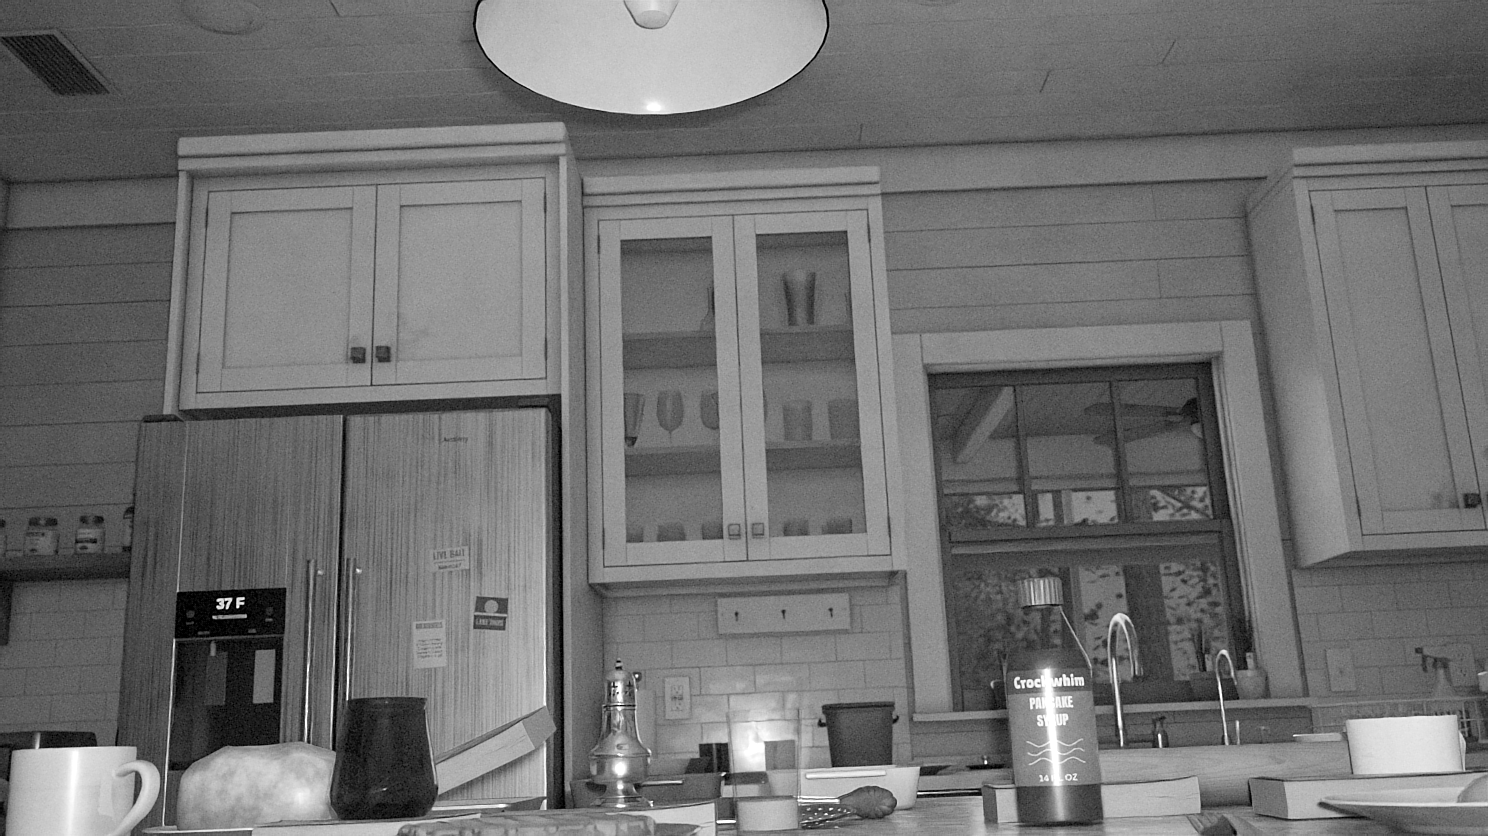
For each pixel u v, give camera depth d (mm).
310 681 2799
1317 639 3690
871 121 3876
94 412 3884
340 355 3260
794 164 4035
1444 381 3513
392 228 3331
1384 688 3656
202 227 3336
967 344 3893
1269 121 3983
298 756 1246
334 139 3315
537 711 1374
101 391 3900
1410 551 3626
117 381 3912
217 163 3321
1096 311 3936
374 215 3340
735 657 3691
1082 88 3733
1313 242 3610
